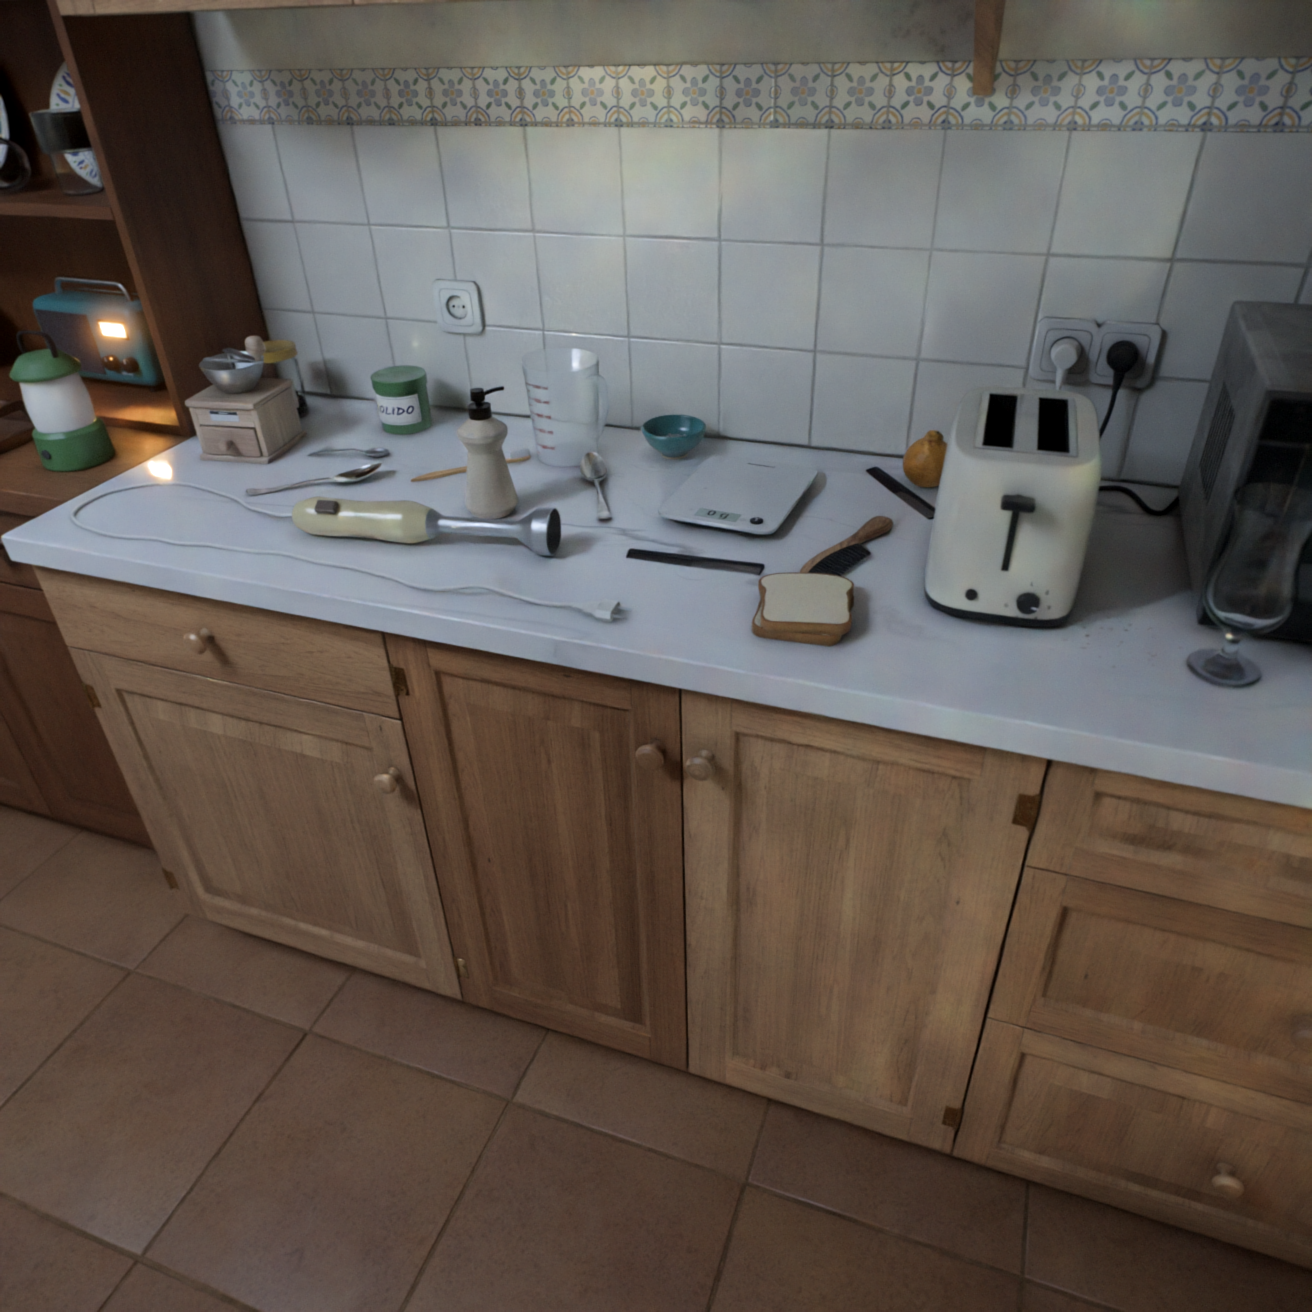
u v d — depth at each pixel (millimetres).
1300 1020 1073
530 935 1502
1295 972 1053
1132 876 1054
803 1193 1488
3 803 2261
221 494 1473
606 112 1396
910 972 1257
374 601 1204
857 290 1408
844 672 1049
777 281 1440
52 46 1635
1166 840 1016
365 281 1680
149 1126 1610
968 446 1059
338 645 1299
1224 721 961
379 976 1843
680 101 1355
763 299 1461
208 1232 1469
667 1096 1625
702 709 1139
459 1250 1436
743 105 1330
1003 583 1082
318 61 1512
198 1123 1612
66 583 1434
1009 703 996
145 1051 1726
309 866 1616
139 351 1769
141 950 1911
